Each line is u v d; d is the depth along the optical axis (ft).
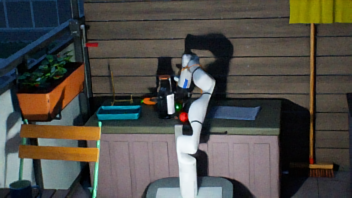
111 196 13.198
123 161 12.900
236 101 13.700
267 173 12.462
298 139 14.106
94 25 14.062
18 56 10.781
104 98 14.568
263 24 13.439
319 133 13.983
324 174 14.043
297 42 13.439
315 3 12.307
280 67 13.666
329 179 13.958
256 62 13.719
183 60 12.683
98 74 14.409
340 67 13.456
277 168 12.422
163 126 12.525
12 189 7.963
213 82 11.805
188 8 13.596
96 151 9.930
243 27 13.528
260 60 13.691
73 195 13.884
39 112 10.522
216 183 11.818
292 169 14.510
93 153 9.937
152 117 13.021
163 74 14.152
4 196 8.484
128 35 14.004
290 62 13.597
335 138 13.959
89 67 14.417
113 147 12.854
